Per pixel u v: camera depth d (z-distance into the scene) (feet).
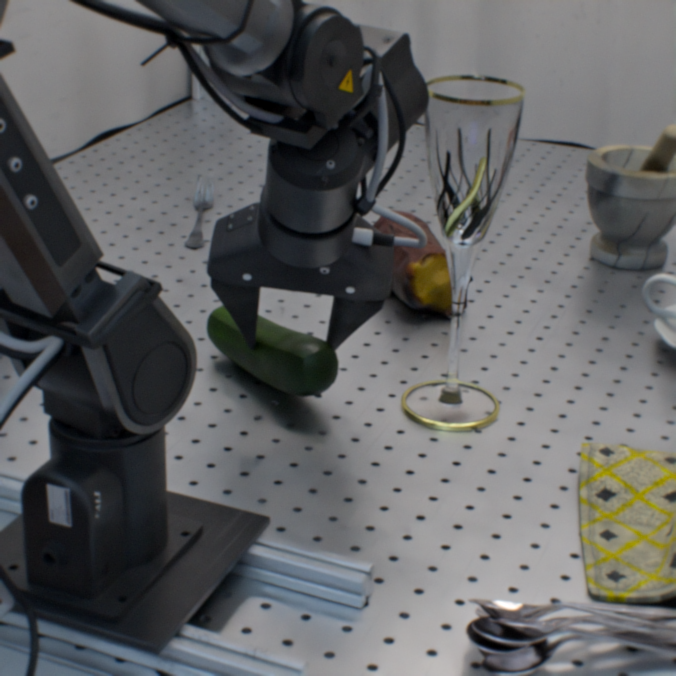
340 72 2.467
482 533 2.748
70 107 4.997
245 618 2.461
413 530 2.750
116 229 4.309
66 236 2.076
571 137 5.401
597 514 2.804
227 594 2.538
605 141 5.295
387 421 3.178
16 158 1.943
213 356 3.478
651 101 5.192
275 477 2.925
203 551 2.504
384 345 3.568
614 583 2.578
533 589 2.575
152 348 2.228
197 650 2.267
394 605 2.513
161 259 4.083
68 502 2.251
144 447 2.335
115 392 2.191
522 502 2.864
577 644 2.424
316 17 2.401
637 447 3.103
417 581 2.586
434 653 2.398
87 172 4.838
